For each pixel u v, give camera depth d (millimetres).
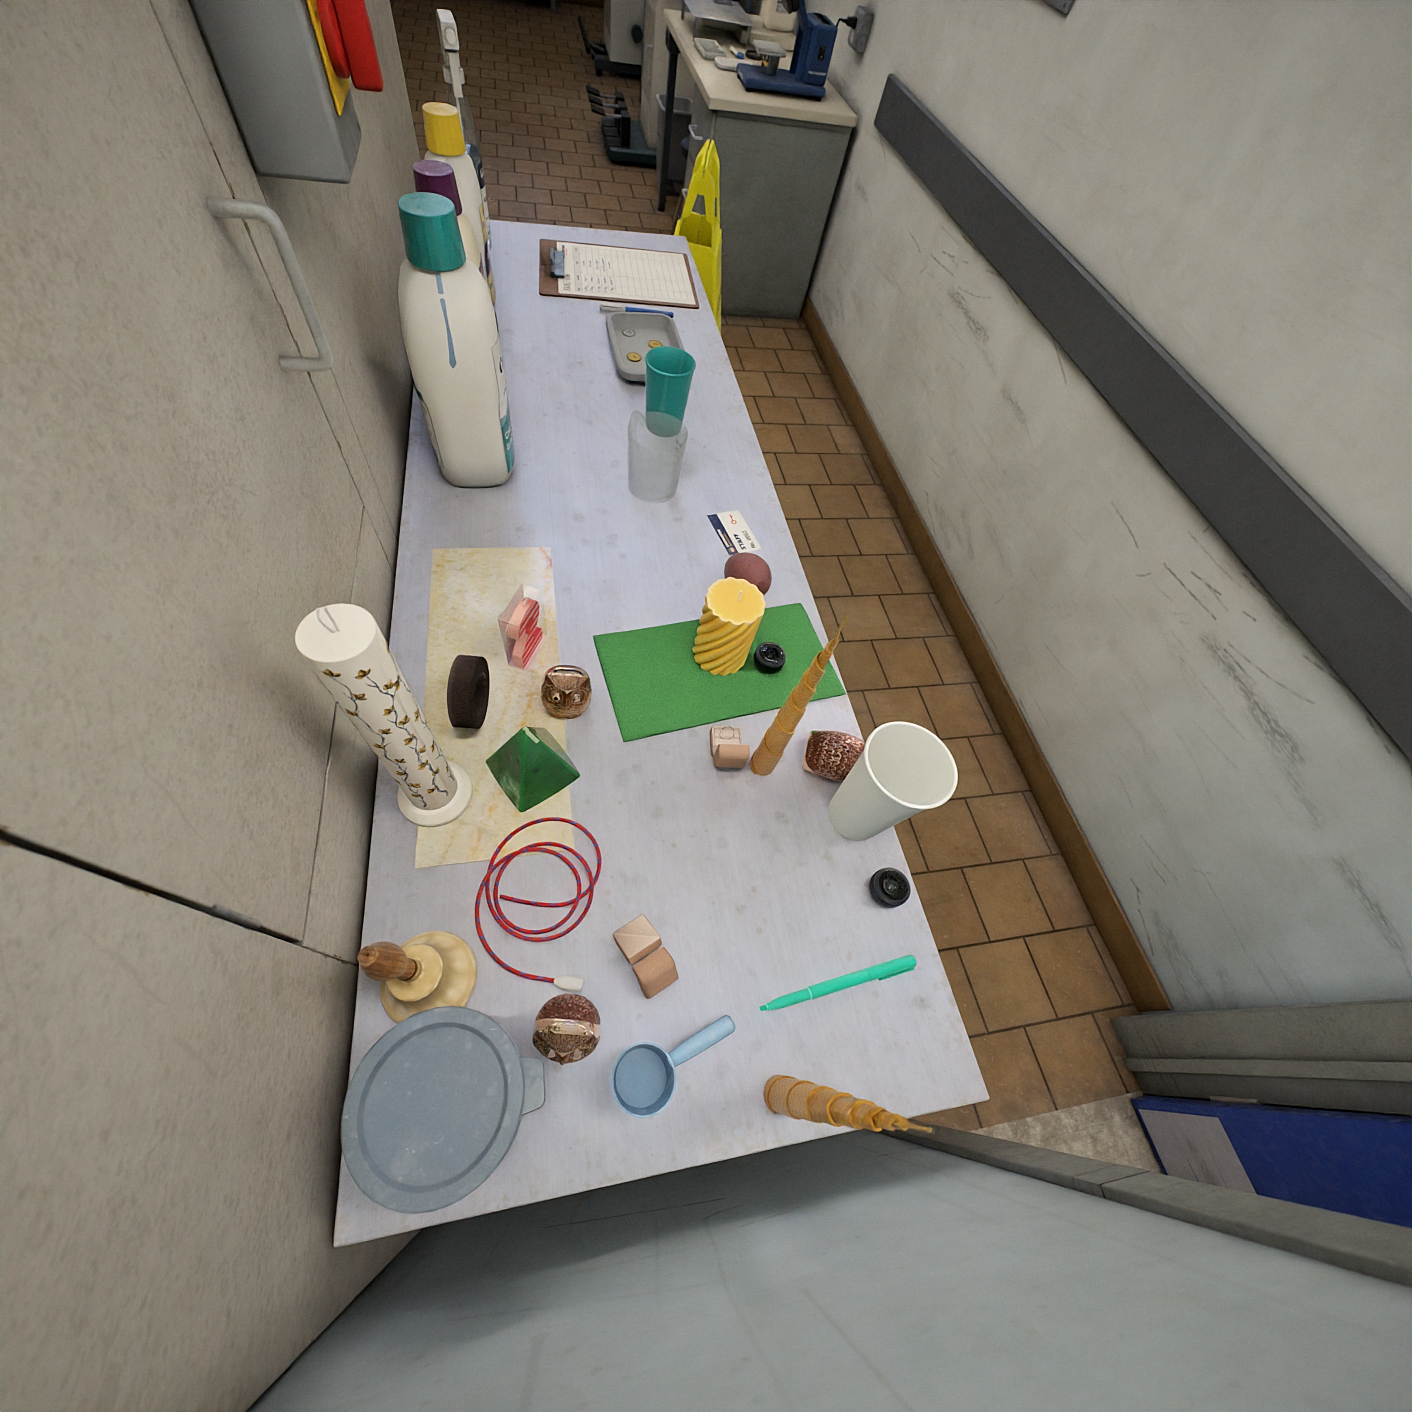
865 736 1789
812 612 789
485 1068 378
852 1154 637
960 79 1828
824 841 626
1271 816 1168
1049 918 1573
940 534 2097
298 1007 409
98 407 270
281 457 452
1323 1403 198
